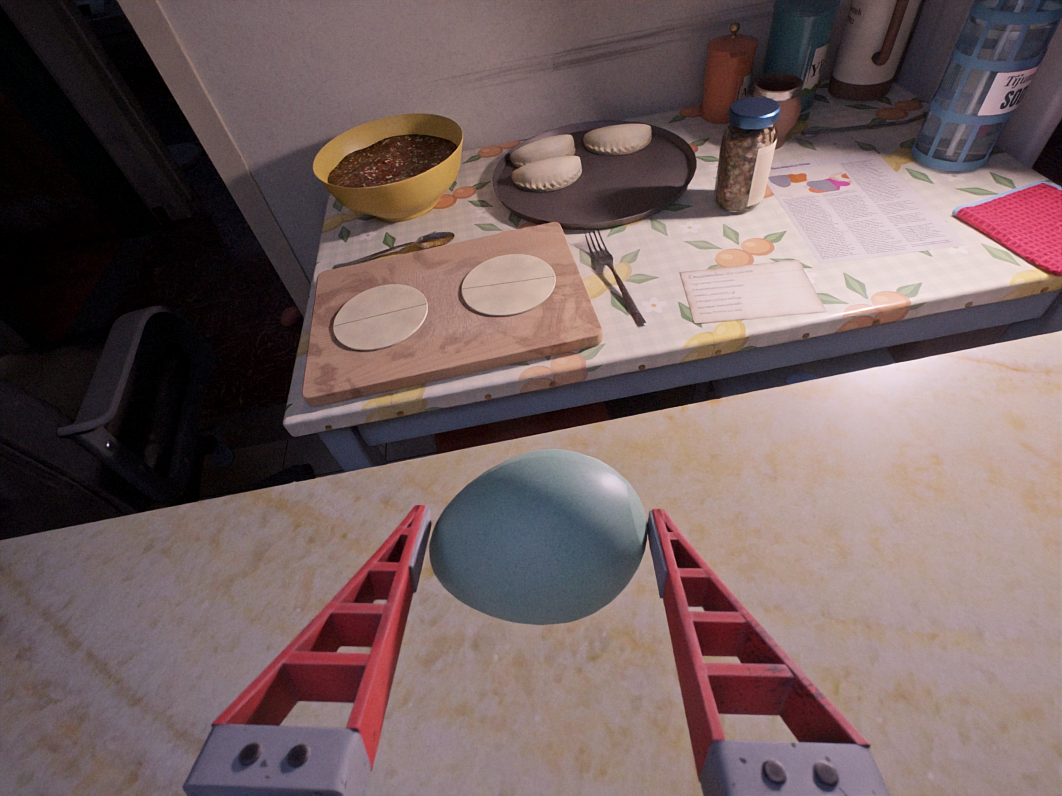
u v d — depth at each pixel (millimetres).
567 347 634
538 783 311
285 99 933
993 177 750
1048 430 410
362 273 769
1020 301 688
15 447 679
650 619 360
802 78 891
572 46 933
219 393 1771
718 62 883
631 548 171
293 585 410
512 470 180
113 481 815
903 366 466
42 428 709
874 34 860
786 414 451
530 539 164
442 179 815
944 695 313
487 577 169
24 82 2025
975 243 669
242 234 2422
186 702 365
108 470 810
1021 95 691
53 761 352
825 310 628
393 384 630
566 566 162
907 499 390
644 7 905
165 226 2567
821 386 464
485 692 345
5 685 389
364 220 898
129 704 369
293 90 925
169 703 366
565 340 628
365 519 439
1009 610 336
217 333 1979
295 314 1919
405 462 470
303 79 915
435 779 319
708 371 707
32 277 2420
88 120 2234
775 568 371
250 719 129
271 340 1912
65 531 470
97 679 383
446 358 635
